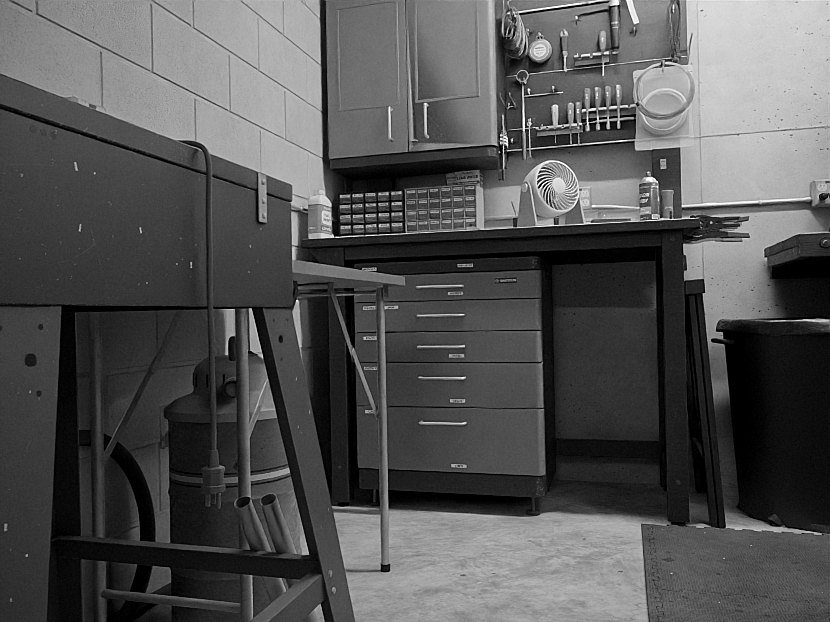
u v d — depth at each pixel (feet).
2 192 2.011
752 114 9.634
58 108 2.209
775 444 7.925
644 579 6.471
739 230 9.677
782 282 9.528
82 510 5.529
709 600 5.903
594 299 10.214
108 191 2.427
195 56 7.142
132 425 6.111
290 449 3.953
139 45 6.309
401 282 6.773
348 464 9.133
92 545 4.491
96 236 2.367
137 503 5.969
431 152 9.647
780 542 7.321
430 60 9.638
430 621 5.678
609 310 10.156
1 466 1.954
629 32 9.831
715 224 7.863
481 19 9.442
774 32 9.559
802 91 9.463
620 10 9.868
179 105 6.864
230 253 3.175
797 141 9.479
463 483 8.703
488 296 8.605
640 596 6.089
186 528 5.141
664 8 9.703
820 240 7.580
